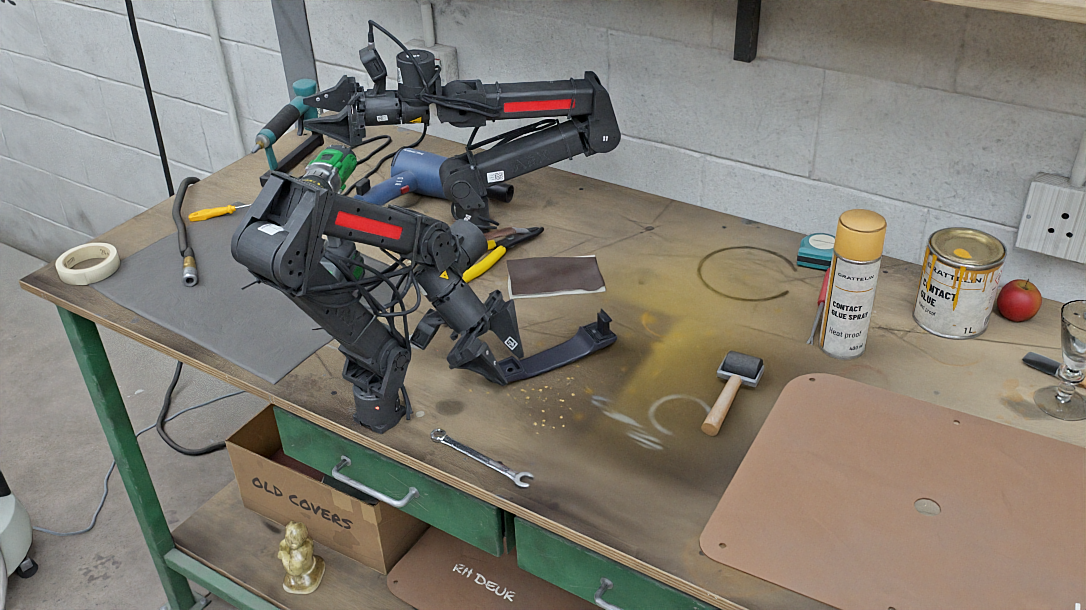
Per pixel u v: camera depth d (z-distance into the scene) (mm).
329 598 2046
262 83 2408
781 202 1801
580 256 1756
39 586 2350
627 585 1305
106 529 2488
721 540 1225
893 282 1663
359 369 1413
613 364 1513
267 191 1176
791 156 1743
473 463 1352
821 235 1720
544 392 1466
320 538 2151
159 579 2355
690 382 1473
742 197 1840
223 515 2242
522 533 1374
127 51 2636
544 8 1867
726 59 1717
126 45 2625
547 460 1351
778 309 1613
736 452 1352
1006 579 1163
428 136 2167
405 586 2023
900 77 1572
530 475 1321
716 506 1274
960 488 1281
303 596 2053
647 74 1817
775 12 1628
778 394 1445
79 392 2925
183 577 2228
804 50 1634
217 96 2524
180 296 1697
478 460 1350
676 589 1261
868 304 1453
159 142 2643
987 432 1362
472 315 1421
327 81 2282
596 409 1432
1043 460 1316
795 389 1447
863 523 1239
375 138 2156
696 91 1780
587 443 1376
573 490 1305
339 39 2193
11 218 3495
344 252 1661
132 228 1891
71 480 2631
